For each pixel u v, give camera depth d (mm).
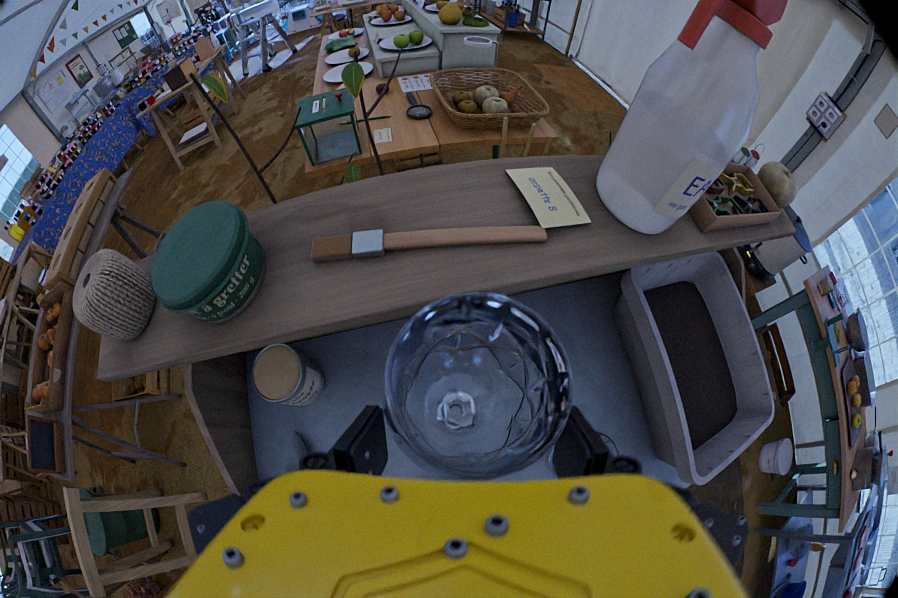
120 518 702
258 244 214
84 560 301
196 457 1139
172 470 1099
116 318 163
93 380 1256
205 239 169
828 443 454
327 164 753
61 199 1220
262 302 208
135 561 584
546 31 2730
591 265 215
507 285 211
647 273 448
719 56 74
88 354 1328
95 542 500
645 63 1657
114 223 885
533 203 227
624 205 212
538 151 1822
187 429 1189
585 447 85
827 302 577
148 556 687
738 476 994
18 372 1183
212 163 1933
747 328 390
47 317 553
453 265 216
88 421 1142
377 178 250
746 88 74
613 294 553
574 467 92
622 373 494
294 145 1911
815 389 847
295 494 50
